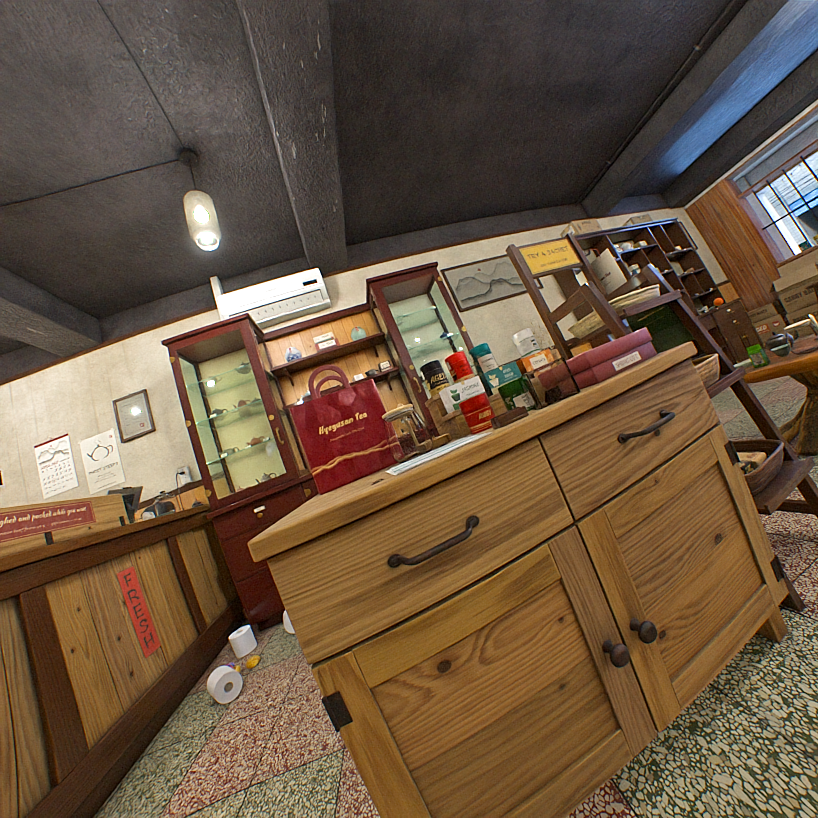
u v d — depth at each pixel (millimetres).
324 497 571
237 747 757
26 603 695
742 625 441
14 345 1835
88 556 939
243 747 752
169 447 1973
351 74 1302
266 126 1385
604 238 2906
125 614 1005
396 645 348
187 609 1345
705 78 1800
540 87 1702
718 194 3280
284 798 567
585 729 366
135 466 1901
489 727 348
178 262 1948
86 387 1938
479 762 335
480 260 2772
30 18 777
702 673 408
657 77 1846
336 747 673
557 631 392
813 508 635
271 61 981
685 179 3315
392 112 1575
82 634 816
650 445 480
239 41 1010
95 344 1982
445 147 1948
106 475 1847
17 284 1411
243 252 2141
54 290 1636
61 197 1216
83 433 1871
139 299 2078
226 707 965
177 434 2002
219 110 1219
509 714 356
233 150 1427
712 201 3373
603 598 407
